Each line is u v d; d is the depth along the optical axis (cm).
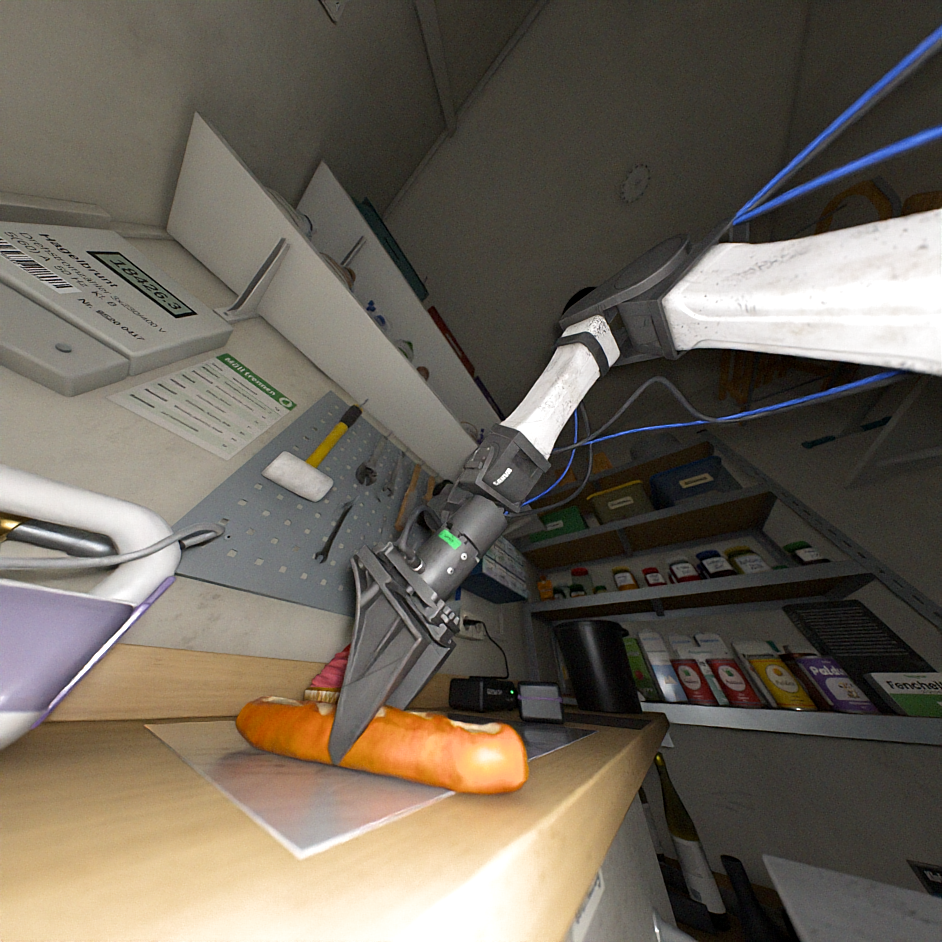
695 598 89.9
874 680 53.2
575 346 25.8
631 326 23.9
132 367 32.0
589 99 84.3
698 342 19.1
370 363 60.8
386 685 13.7
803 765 68.2
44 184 29.7
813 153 13.2
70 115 27.2
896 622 72.9
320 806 9.3
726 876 63.5
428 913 5.3
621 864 17.8
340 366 61.7
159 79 30.1
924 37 57.4
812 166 85.5
